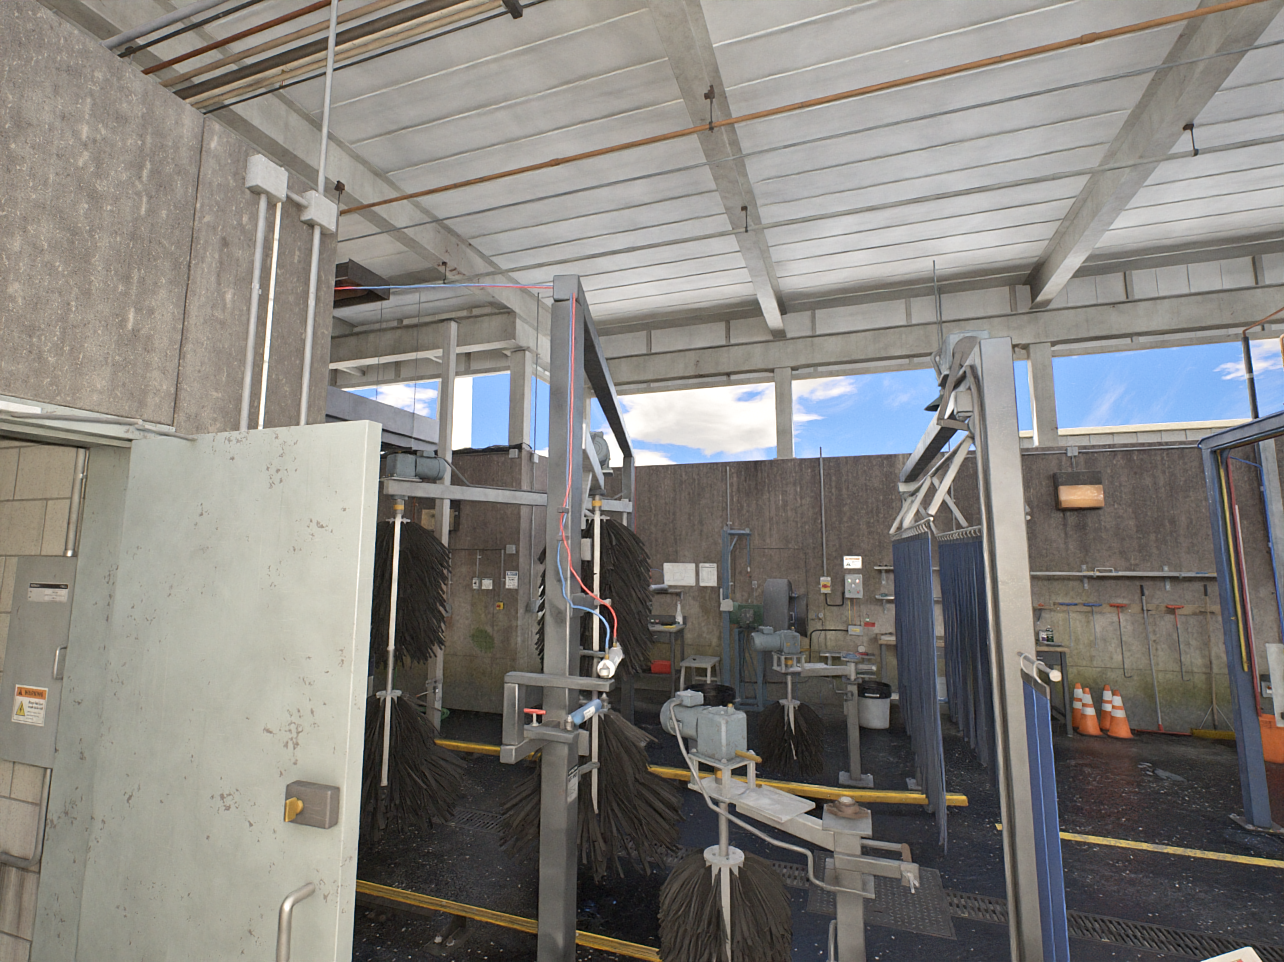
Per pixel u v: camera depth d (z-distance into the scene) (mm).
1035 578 6976
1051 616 6880
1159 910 3197
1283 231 6337
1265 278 6804
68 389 1425
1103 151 5086
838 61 4149
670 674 7821
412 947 2882
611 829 3274
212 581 1383
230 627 1347
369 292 5586
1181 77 4073
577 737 1902
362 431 1289
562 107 4605
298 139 4645
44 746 1828
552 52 4097
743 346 8594
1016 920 1747
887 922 3089
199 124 1744
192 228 1717
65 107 1441
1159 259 6952
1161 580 6586
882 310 8133
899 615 4152
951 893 3354
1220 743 5981
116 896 1363
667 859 3719
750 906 2294
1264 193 5670
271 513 1348
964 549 3519
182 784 1338
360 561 1254
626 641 3573
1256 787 4183
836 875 1920
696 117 4118
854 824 1962
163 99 1653
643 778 3672
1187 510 6584
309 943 1178
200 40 3954
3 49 1337
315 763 1225
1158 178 5450
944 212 6009
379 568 3933
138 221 1582
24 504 2243
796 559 7883
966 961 2795
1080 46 4026
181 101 1699
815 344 8260
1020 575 1809
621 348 9370
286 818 1160
